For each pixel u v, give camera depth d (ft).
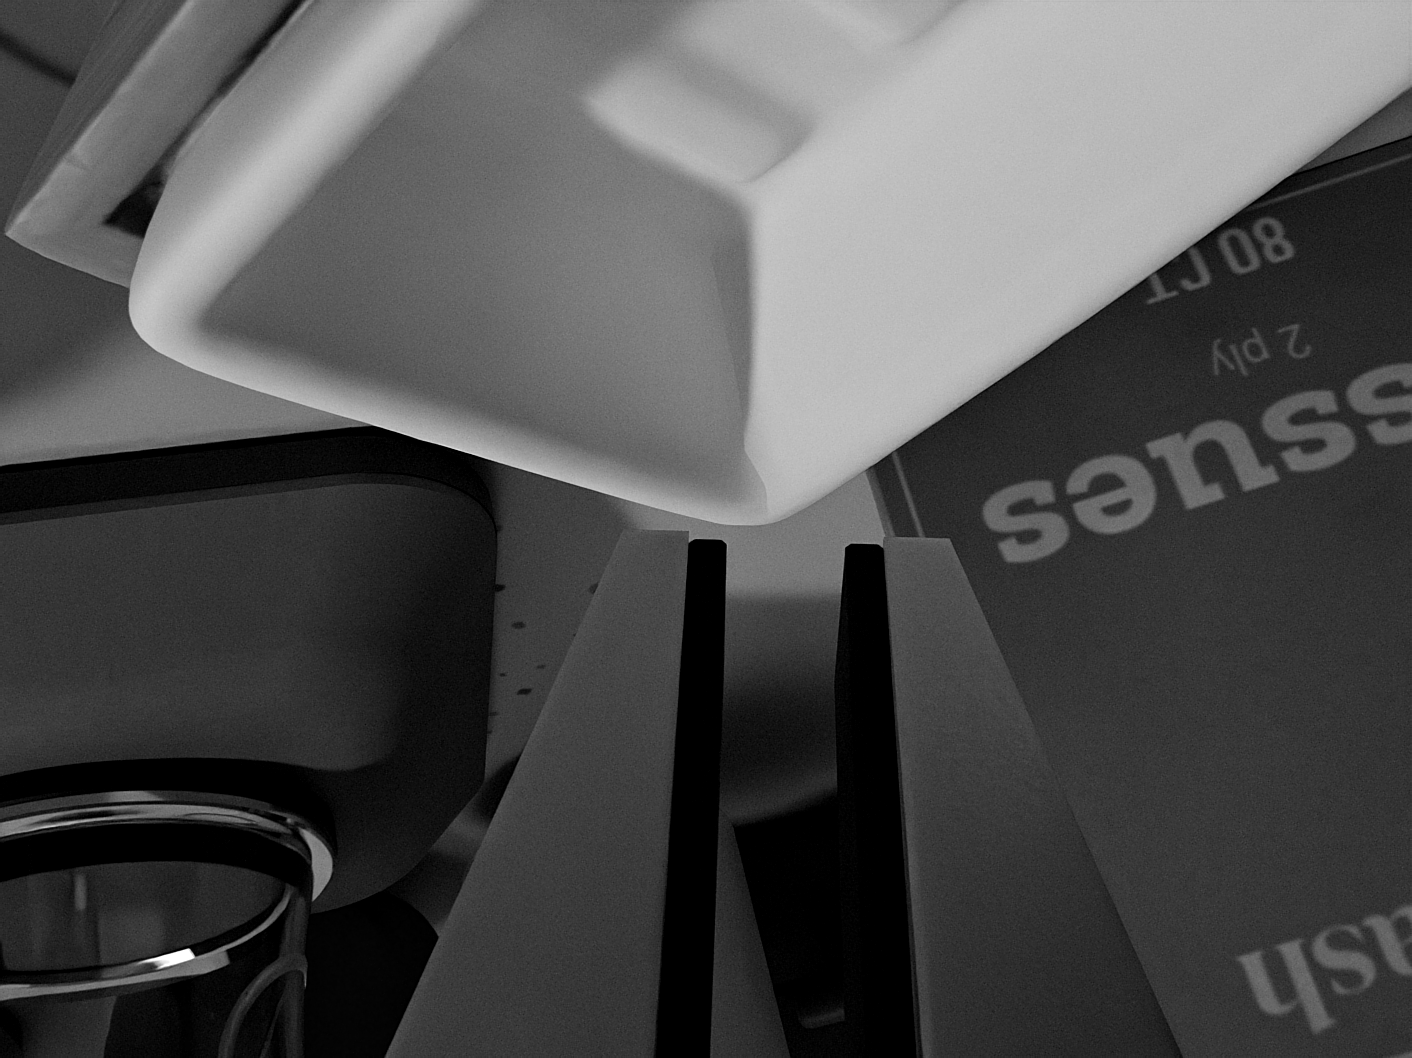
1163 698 0.726
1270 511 0.752
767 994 1.176
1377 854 0.679
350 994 1.222
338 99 0.428
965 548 0.777
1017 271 0.591
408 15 0.412
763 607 1.102
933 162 0.601
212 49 0.463
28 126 0.625
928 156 0.602
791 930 1.391
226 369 0.508
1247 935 0.676
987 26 0.581
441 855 1.344
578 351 0.600
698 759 0.257
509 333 0.577
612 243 0.616
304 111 0.434
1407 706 0.702
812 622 1.139
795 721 1.278
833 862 1.423
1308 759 0.701
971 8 0.578
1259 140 0.544
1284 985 0.665
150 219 0.521
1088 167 0.573
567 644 1.083
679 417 0.632
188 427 0.800
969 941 0.227
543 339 0.588
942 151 0.599
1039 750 0.255
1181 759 0.713
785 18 0.564
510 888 0.233
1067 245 0.581
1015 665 0.747
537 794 0.246
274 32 0.468
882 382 0.625
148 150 0.488
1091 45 0.566
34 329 0.719
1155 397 0.791
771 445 0.653
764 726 1.273
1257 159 0.546
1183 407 0.785
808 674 1.210
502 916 0.229
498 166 0.580
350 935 1.251
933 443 0.805
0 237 0.669
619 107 0.568
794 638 1.153
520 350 0.580
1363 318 0.786
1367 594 0.726
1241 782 0.703
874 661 0.273
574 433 0.596
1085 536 0.767
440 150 0.563
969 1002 0.220
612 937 0.227
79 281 0.700
